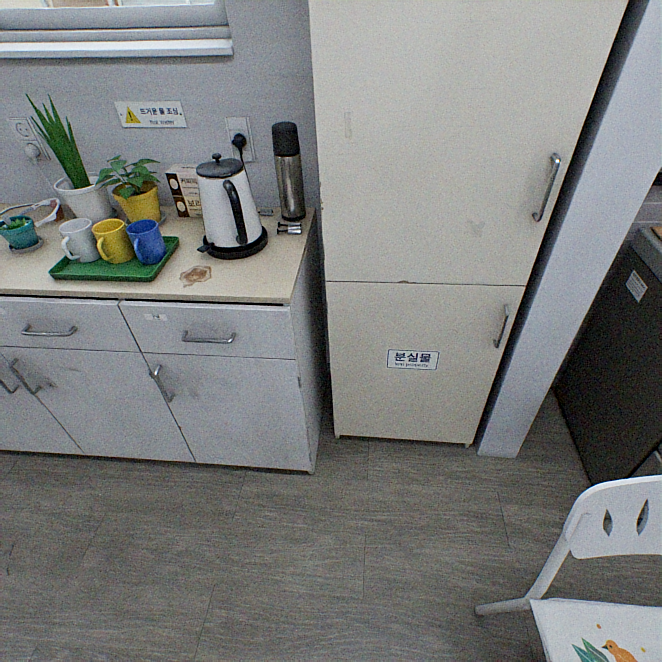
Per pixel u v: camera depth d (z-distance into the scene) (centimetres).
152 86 116.9
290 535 139.3
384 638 117.8
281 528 141.1
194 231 124.6
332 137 86.2
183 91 116.8
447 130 83.0
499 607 100.0
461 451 159.4
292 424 130.7
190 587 129.5
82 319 108.3
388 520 141.4
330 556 133.9
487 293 108.3
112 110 122.5
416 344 123.4
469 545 134.6
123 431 144.4
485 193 90.7
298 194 121.1
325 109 82.8
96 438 149.5
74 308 105.8
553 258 98.5
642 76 73.4
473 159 86.2
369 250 103.4
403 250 102.3
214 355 113.0
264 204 137.1
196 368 116.9
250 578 130.4
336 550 135.2
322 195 94.9
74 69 116.4
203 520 144.4
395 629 119.2
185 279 105.9
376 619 121.1
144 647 119.1
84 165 135.0
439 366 128.7
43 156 133.6
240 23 104.9
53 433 150.2
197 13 118.7
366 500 146.8
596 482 141.7
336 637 118.4
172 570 133.3
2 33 123.4
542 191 89.2
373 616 121.7
